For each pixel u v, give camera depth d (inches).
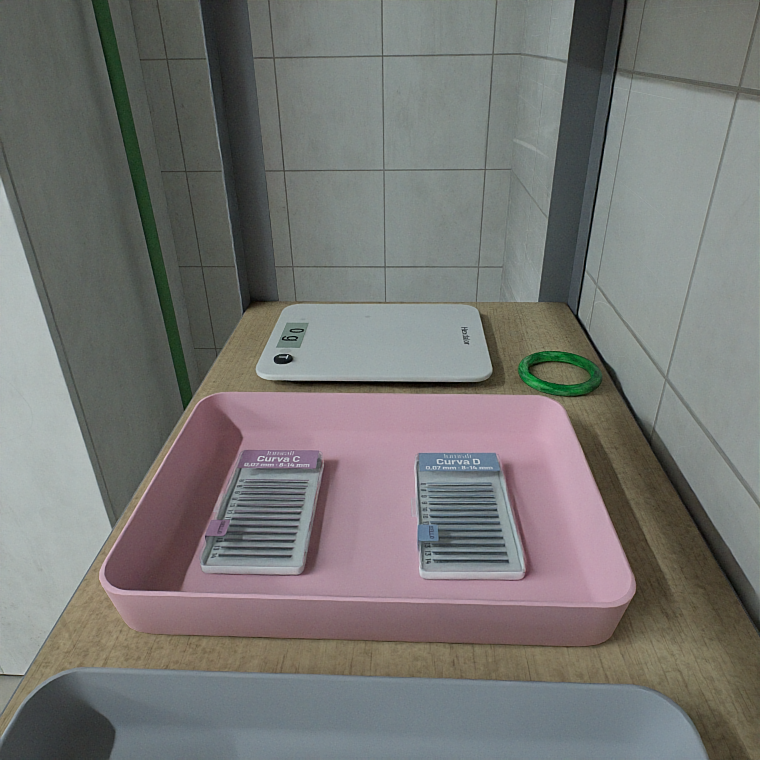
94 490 38.96
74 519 40.30
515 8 41.48
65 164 34.62
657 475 17.40
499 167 46.67
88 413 37.36
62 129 34.29
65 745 10.71
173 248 50.54
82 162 36.41
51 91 33.21
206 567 14.08
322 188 48.05
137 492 17.07
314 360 22.38
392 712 10.57
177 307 51.53
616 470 17.62
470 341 23.58
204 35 22.76
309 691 10.46
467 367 21.74
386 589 13.80
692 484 16.40
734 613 13.24
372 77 43.98
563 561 14.46
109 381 39.94
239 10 23.52
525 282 40.34
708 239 15.64
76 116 35.71
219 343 55.35
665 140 18.34
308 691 10.46
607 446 18.65
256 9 42.19
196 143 46.79
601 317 24.30
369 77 43.99
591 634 12.10
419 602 11.73
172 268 50.36
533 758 10.53
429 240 49.75
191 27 42.91
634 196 20.84
